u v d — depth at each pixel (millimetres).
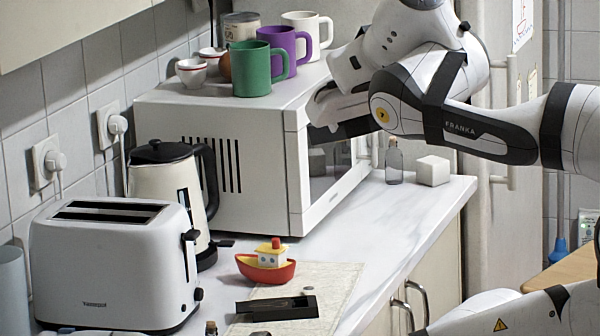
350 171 3049
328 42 3113
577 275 3104
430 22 1927
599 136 1759
